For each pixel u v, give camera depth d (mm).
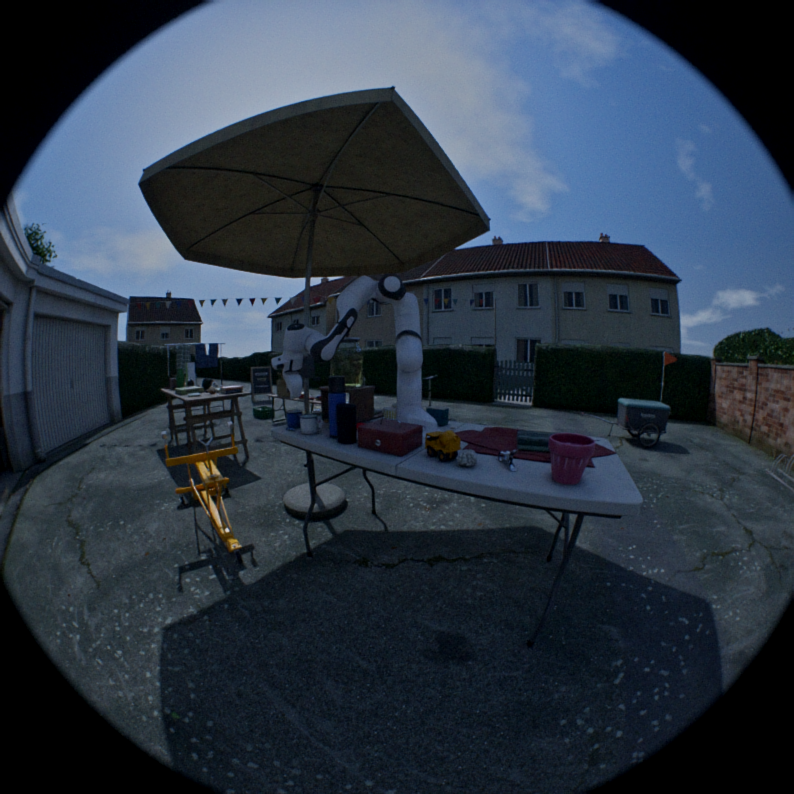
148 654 346
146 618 518
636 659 388
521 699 433
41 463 1084
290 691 475
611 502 526
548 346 5925
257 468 2455
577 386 5601
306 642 727
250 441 3301
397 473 860
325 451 1030
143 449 2462
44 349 1341
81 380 2418
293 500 1772
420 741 318
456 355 7178
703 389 3726
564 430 3985
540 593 966
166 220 1090
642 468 2171
